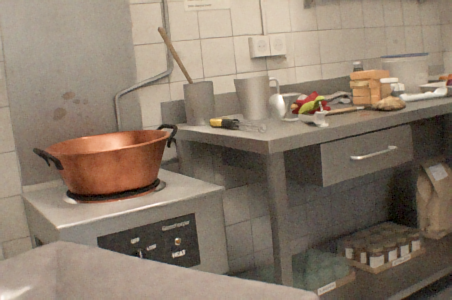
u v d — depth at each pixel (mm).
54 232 1434
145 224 1509
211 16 2156
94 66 1925
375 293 1926
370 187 2699
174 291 944
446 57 2922
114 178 1552
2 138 1775
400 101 1853
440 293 2244
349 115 1836
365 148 1721
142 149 1558
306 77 2428
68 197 1629
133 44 1995
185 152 2054
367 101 2099
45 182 1866
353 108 1903
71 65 1880
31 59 1804
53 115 1862
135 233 1492
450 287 2283
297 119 1839
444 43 2916
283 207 1589
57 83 1859
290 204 2437
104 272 1060
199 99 1956
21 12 1769
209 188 1623
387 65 2437
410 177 2861
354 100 2133
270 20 2304
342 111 1889
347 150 1680
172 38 2076
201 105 1959
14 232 1818
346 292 1971
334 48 2502
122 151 1521
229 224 2277
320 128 1616
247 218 2322
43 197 1712
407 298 2253
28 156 1826
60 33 1849
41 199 1687
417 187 2410
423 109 1845
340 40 2519
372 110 1906
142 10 2003
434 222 2354
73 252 1165
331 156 1646
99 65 1934
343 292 1975
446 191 2368
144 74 2030
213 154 2215
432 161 2407
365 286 1998
